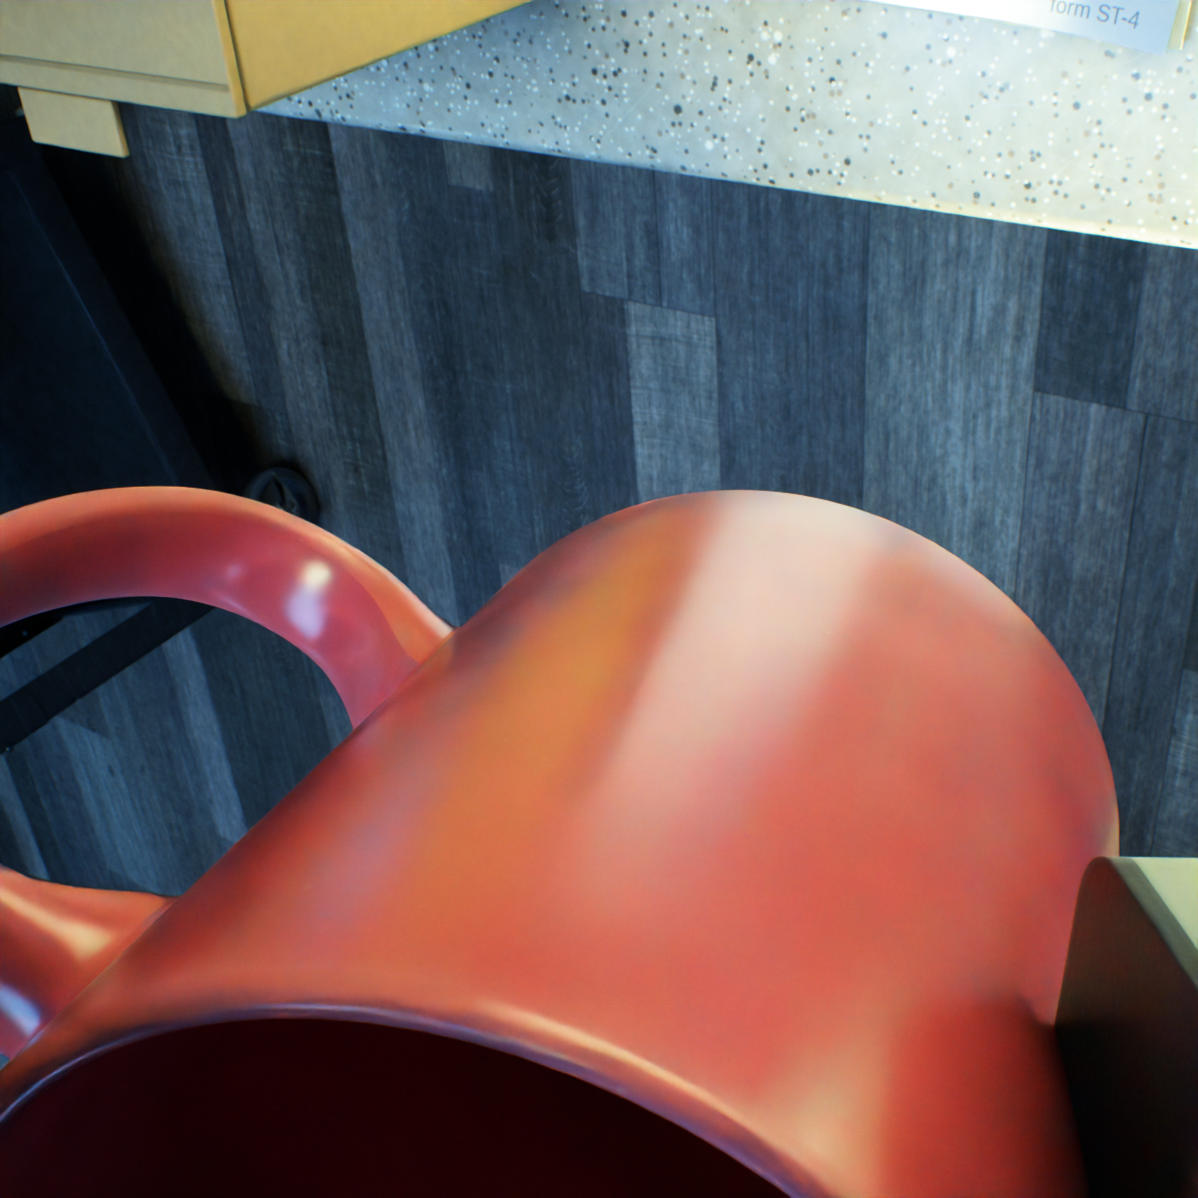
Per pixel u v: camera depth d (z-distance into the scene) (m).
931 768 0.122
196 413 2.323
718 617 0.133
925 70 0.442
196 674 2.728
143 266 2.214
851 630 0.136
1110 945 0.099
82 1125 0.118
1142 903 0.094
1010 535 1.598
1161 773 1.642
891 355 1.571
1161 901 0.095
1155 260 1.364
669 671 0.122
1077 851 0.135
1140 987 0.094
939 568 0.158
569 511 1.963
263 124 1.925
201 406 2.307
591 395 1.838
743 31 0.469
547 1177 0.175
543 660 0.127
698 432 1.771
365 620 0.167
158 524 0.160
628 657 0.125
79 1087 0.114
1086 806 0.145
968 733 0.131
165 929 0.101
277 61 0.396
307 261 2.007
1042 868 0.124
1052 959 0.115
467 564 2.135
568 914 0.090
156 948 0.097
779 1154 0.079
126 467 2.148
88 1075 0.114
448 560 2.155
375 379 2.048
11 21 0.422
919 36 0.438
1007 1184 0.090
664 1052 0.081
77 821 3.359
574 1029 0.081
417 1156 0.166
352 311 2.006
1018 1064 0.100
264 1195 0.146
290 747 2.669
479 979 0.084
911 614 0.145
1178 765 1.624
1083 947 0.104
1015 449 1.543
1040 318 1.456
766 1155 0.079
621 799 0.103
